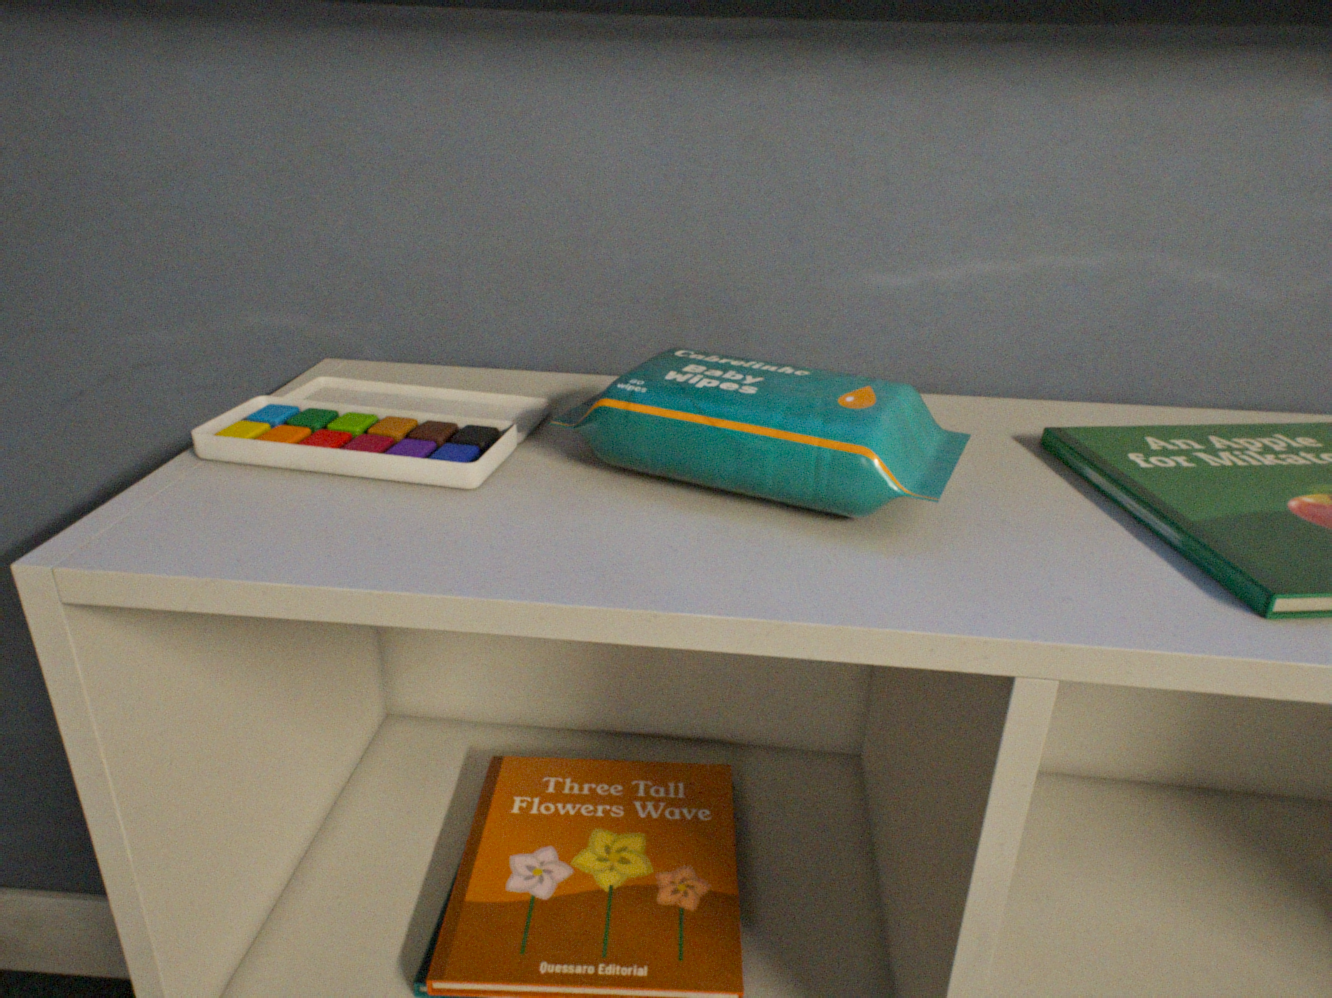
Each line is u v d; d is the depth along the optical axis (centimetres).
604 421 50.2
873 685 75.3
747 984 60.0
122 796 47.4
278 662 62.4
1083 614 40.3
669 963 58.4
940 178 62.0
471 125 63.3
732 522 47.3
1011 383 67.3
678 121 62.0
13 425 76.3
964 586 42.2
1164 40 57.7
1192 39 57.5
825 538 46.0
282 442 51.4
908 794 59.0
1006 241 63.2
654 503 49.1
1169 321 64.5
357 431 53.7
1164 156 60.3
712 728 80.4
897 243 63.9
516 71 61.7
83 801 47.0
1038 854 70.7
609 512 47.9
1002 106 59.9
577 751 79.3
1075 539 46.8
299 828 67.4
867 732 76.8
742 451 47.3
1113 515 49.5
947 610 40.3
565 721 81.6
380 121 63.8
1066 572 43.7
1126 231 62.3
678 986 57.0
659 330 68.0
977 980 46.5
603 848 66.5
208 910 56.2
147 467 76.8
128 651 46.9
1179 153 60.2
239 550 43.1
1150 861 70.6
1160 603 41.4
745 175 63.0
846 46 59.3
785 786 76.3
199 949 55.6
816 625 39.0
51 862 97.2
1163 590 42.5
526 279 67.3
